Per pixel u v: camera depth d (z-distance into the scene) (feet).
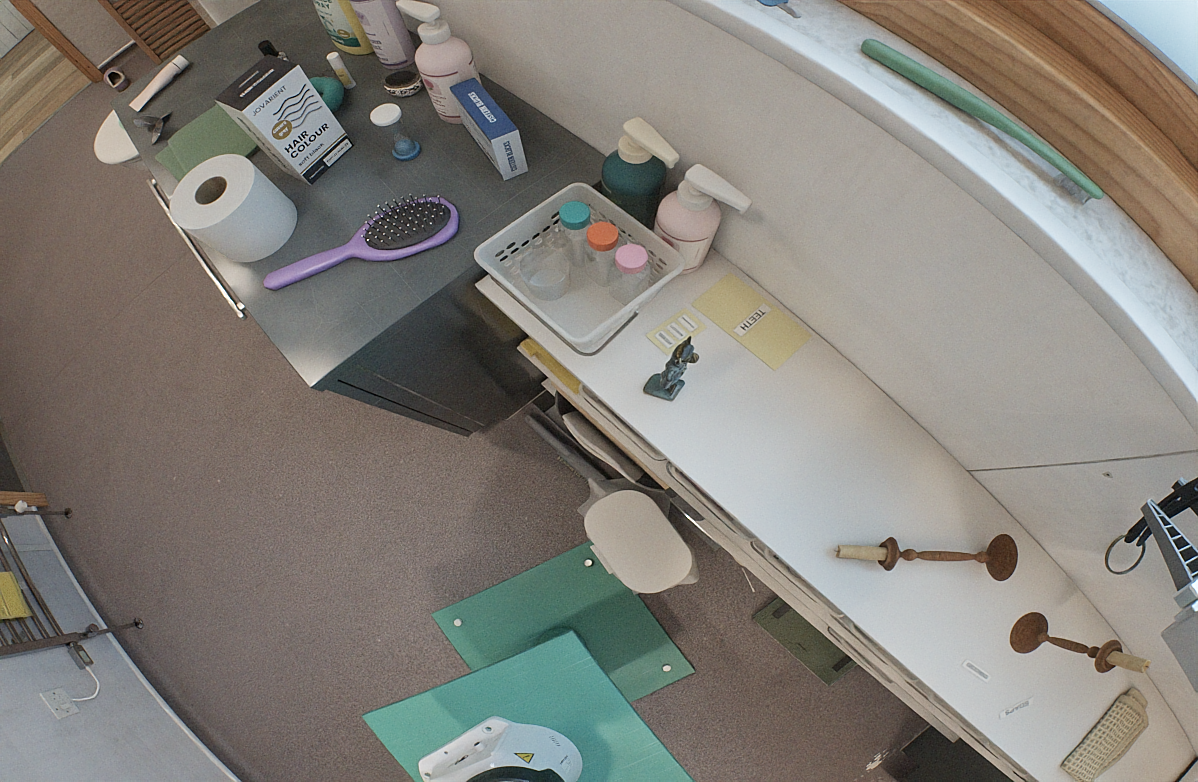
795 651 3.866
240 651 3.928
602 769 2.031
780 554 1.740
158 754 2.977
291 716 3.785
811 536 1.753
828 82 0.984
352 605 4.052
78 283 4.861
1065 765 1.407
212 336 4.651
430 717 2.100
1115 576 1.398
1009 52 0.815
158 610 4.002
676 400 1.876
